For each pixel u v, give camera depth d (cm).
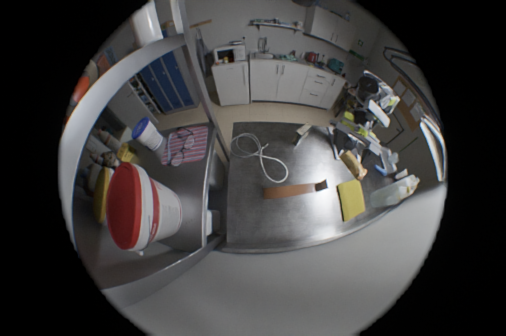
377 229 22.4
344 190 43.5
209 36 90.5
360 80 12.7
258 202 44.9
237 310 7.2
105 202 11.7
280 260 26.5
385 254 7.3
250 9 46.9
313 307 5.7
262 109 189.2
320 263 19.2
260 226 41.3
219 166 65.1
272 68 124.6
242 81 144.0
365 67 86.8
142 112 143.0
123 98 87.4
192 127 42.1
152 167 35.7
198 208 30.6
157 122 185.2
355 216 40.0
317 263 19.7
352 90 121.5
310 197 45.1
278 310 6.9
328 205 43.3
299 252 30.6
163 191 23.6
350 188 44.6
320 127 60.2
